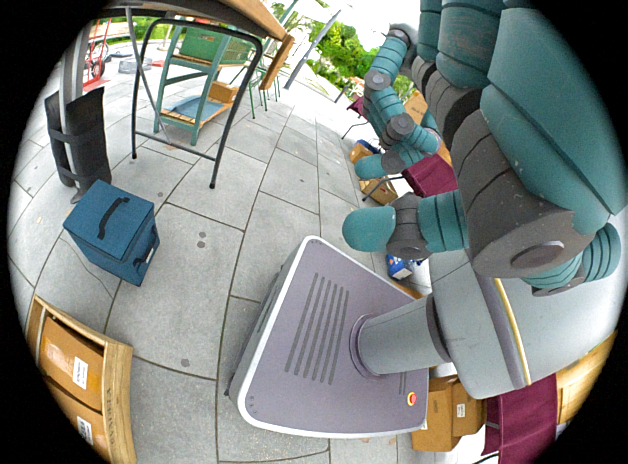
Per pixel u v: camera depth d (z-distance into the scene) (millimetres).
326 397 298
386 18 1413
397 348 317
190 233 616
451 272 213
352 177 1824
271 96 2268
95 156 285
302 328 380
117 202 290
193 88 1282
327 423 256
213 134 1031
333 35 16817
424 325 288
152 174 620
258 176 1036
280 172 1182
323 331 402
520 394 193
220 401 348
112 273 335
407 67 172
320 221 1109
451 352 167
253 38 340
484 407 383
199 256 593
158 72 1132
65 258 210
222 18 141
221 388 378
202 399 322
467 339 155
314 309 425
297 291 432
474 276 177
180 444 178
